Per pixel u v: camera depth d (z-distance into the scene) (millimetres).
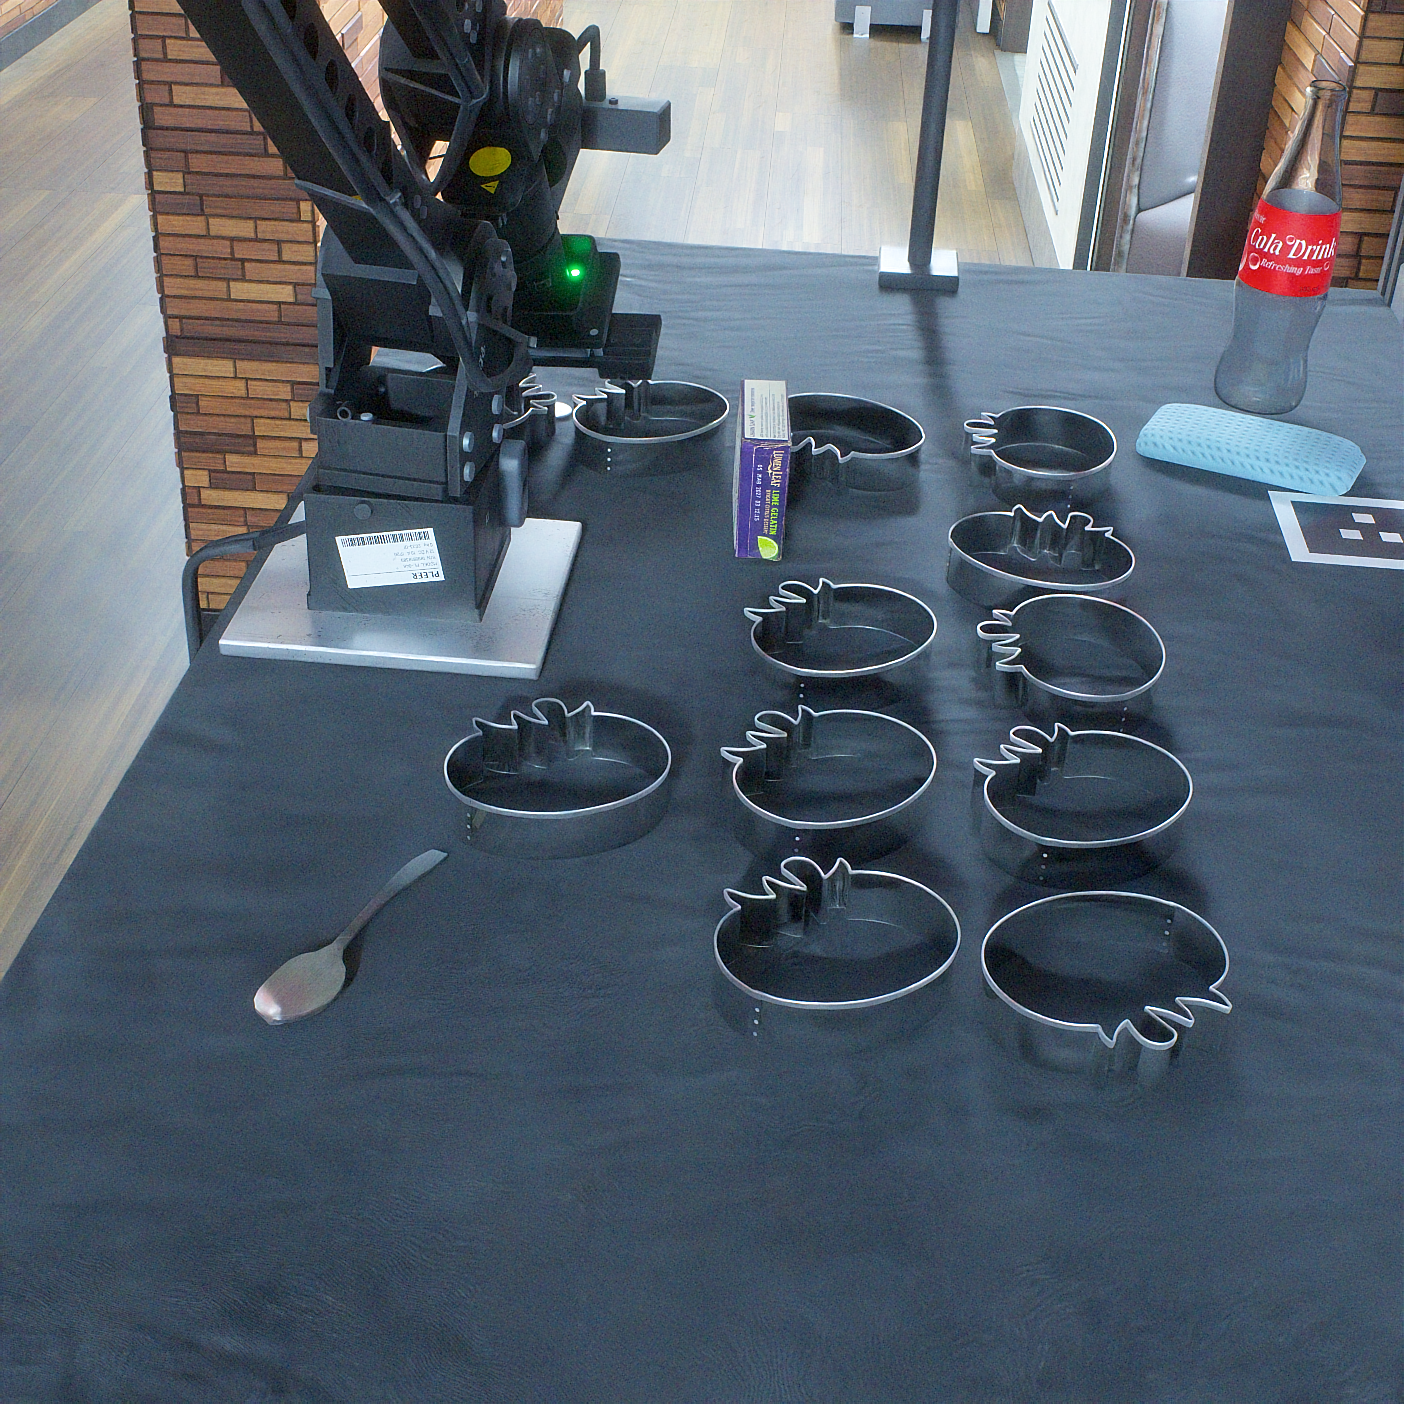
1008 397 1318
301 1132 715
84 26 5034
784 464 1074
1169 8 2572
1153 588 1097
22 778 2200
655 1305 654
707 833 882
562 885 845
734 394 1303
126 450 2927
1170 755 905
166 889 831
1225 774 940
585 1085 741
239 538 1058
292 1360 629
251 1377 623
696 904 838
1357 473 1211
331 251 951
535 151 1051
